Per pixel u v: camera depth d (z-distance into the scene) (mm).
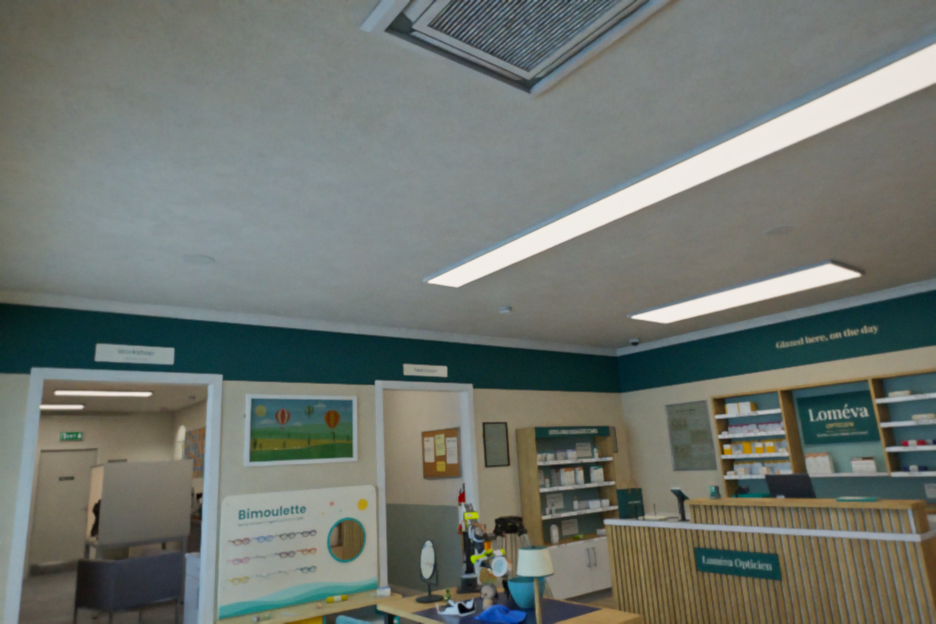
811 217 3525
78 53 1832
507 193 2971
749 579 4037
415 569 6921
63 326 4171
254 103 2130
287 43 1842
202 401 10274
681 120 2402
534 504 6090
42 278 3800
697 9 1799
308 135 2354
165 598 6058
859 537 3551
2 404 3877
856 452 5456
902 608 3360
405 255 3767
